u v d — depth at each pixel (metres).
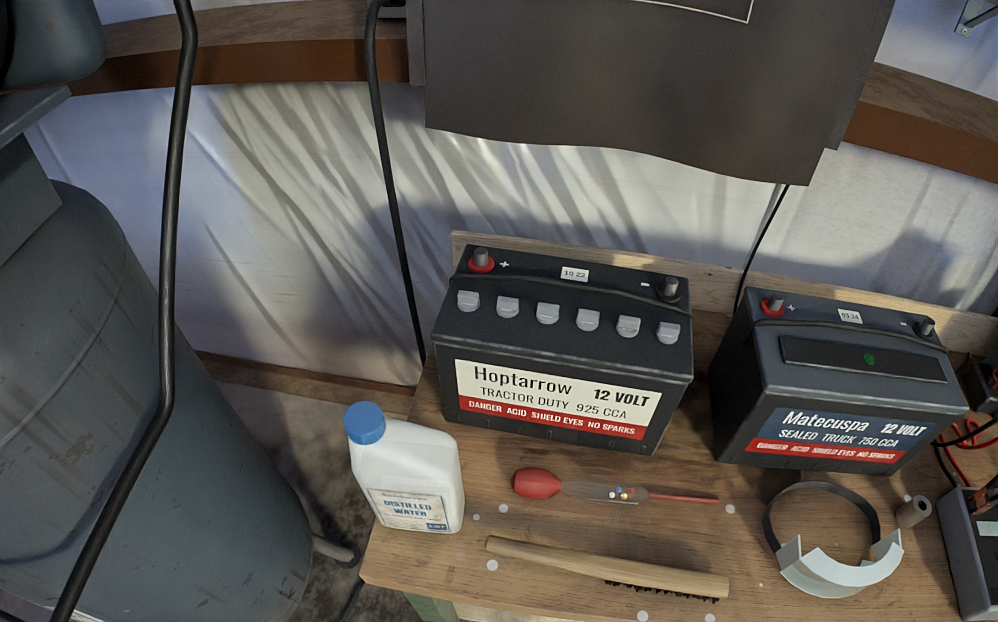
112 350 0.499
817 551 0.552
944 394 0.558
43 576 0.491
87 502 0.492
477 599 0.587
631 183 0.984
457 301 0.633
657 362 0.581
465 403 0.695
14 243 0.392
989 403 0.738
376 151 1.013
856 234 0.968
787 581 0.598
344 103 0.943
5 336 0.378
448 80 0.603
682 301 0.645
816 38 0.476
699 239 1.058
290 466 1.539
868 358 0.583
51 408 0.422
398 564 0.610
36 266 0.419
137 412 0.546
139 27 0.789
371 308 1.392
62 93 0.342
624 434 0.681
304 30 0.679
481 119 0.625
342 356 1.603
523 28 0.530
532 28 0.528
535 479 0.651
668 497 0.664
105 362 0.488
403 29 0.665
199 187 1.130
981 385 0.756
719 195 0.970
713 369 0.780
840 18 0.456
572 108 0.604
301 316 1.467
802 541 0.632
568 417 0.674
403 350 1.507
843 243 0.992
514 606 0.586
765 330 0.618
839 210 0.939
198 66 0.688
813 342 0.600
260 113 0.967
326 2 0.788
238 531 0.795
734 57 0.519
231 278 1.371
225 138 1.019
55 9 0.306
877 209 0.913
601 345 0.594
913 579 0.587
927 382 0.570
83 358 0.453
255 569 0.862
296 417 1.654
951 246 0.922
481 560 0.618
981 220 0.864
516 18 0.523
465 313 0.620
